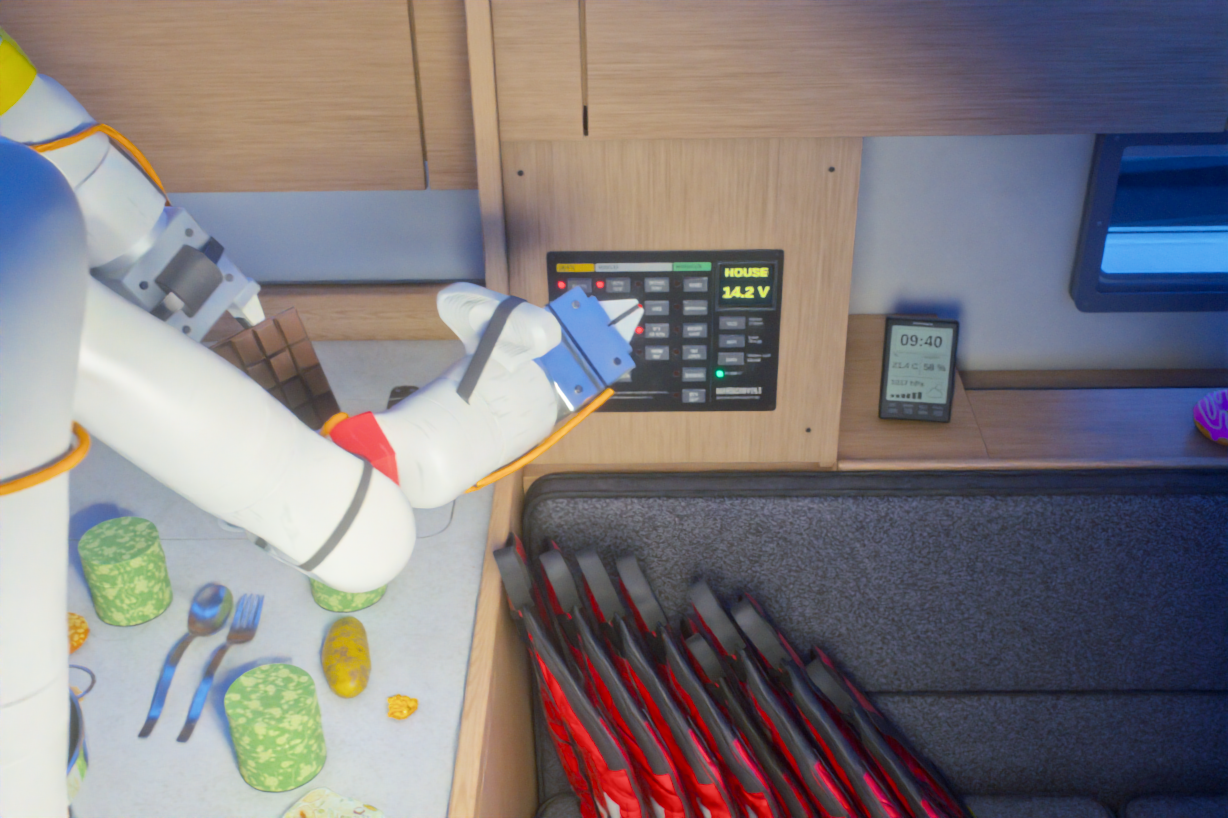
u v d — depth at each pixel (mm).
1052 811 1794
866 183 1916
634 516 1656
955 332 1740
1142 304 1971
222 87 1652
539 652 1332
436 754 1290
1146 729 1797
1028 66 1398
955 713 1789
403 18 1604
